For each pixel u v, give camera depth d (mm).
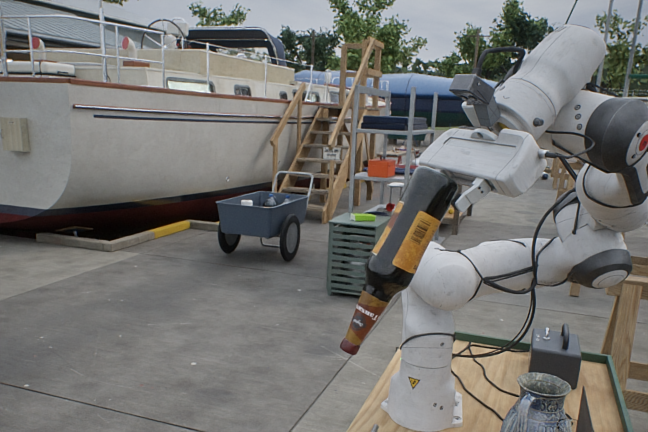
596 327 4491
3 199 6066
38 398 3069
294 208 6123
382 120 5052
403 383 1282
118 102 5957
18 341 3779
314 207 8234
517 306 4911
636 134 789
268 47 11496
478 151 800
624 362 2700
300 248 6641
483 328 4362
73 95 5521
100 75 7292
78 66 7362
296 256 6269
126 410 2985
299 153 9000
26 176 5889
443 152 855
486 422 1317
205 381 3335
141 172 6430
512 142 761
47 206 5890
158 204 6987
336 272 4906
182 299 4726
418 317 1251
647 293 2698
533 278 1218
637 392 2673
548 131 847
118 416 2925
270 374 3457
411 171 5419
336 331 4177
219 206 5739
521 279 1216
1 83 5713
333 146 7962
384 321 4419
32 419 2866
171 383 3294
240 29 10548
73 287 4917
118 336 3925
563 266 1207
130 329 4055
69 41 15961
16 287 4857
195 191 7367
